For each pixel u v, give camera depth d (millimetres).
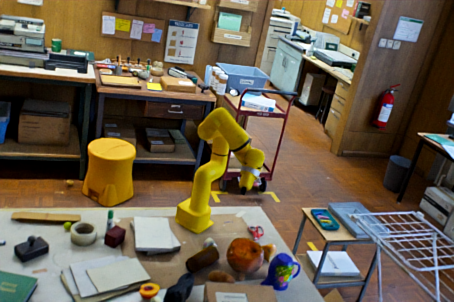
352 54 6419
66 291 1557
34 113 3529
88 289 1556
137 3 3869
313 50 6398
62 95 4002
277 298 1742
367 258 3519
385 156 5566
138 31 3957
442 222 4273
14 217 1829
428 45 5071
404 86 5211
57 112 3573
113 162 3293
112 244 1803
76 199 3438
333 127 5722
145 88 3552
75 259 1709
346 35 6704
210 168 1980
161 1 3931
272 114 3773
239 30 4260
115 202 3448
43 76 3206
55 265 1659
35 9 3640
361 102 5110
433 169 5166
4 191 3343
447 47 4998
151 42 4055
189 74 3933
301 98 6678
